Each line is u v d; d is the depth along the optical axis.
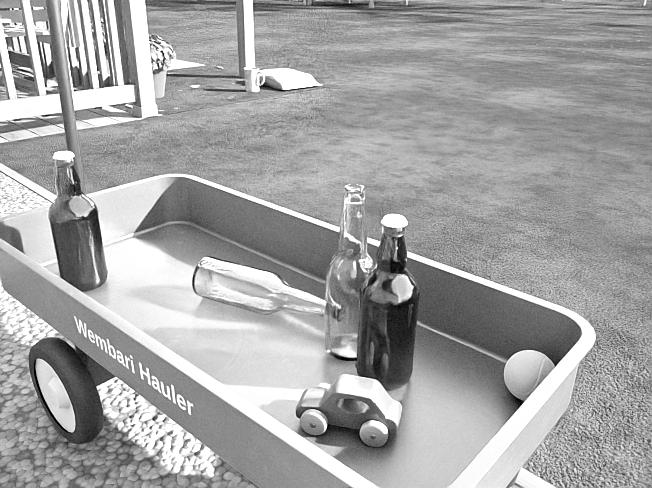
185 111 3.491
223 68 4.950
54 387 1.008
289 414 0.747
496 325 0.851
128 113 3.405
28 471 0.998
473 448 0.700
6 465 1.010
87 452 1.039
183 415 0.709
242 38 4.422
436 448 0.699
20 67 4.812
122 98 3.216
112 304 0.982
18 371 1.242
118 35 3.213
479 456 0.544
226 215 1.198
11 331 1.376
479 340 0.879
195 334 0.906
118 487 0.971
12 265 0.949
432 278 0.901
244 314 0.960
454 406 0.766
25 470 1.000
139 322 0.934
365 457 0.684
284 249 1.111
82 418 0.967
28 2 2.783
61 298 0.853
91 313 0.798
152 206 1.248
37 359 1.033
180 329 0.918
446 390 0.795
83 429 0.979
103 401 1.161
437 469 0.669
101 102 3.140
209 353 0.862
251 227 1.157
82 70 3.636
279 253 1.124
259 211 1.125
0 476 0.988
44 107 2.940
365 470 0.666
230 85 4.262
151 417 1.123
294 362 0.846
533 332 0.815
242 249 1.181
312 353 0.866
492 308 0.847
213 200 1.212
